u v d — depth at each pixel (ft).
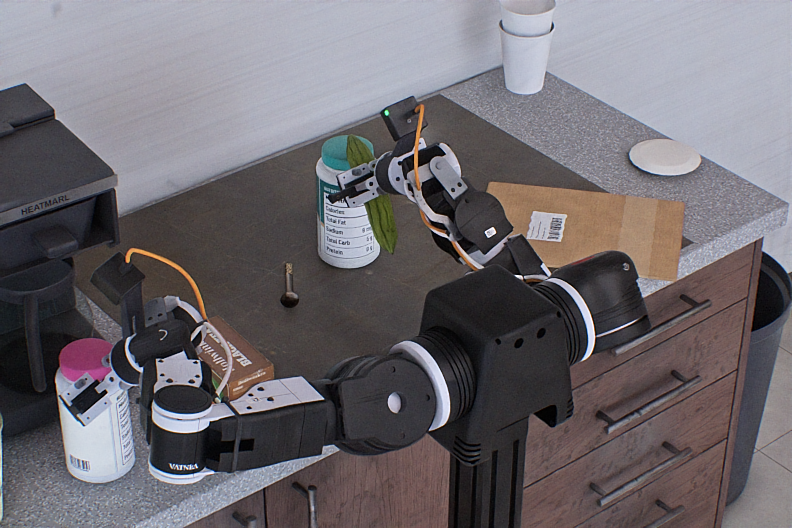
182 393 5.728
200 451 5.714
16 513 6.902
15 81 8.005
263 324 7.953
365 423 5.914
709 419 9.520
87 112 8.346
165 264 8.347
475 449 6.237
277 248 8.461
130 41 8.321
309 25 8.989
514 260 7.173
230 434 5.711
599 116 9.539
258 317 7.997
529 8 9.420
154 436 5.701
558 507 8.953
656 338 8.830
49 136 7.149
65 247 6.804
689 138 11.493
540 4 9.386
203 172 8.980
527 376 6.217
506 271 6.369
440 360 6.087
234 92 8.873
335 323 7.961
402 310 8.045
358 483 7.833
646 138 9.347
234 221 8.657
